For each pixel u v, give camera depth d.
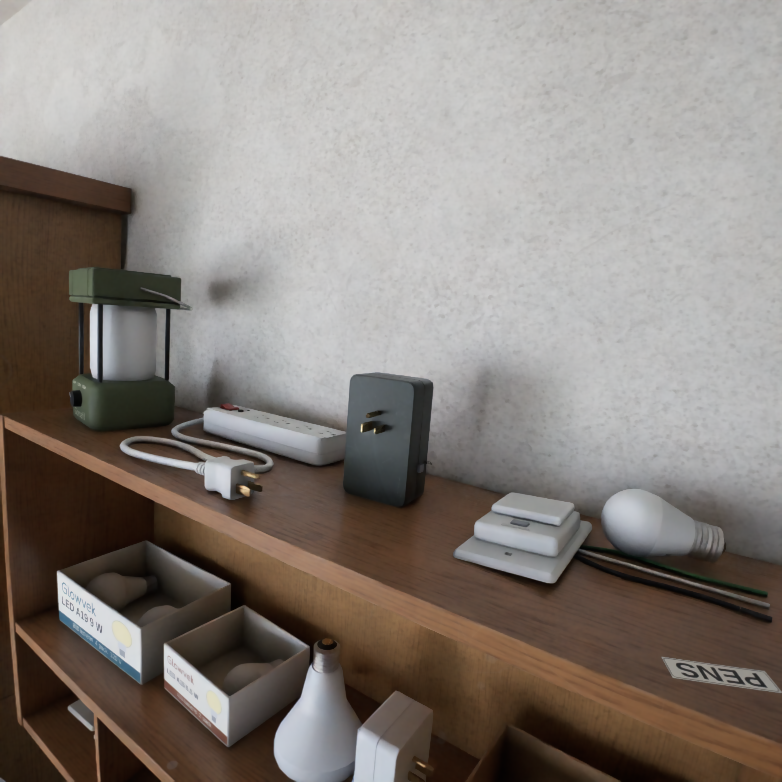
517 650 0.250
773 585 0.324
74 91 0.909
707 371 0.386
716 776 0.383
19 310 0.714
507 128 0.460
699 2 0.367
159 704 0.543
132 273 0.576
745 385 0.372
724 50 0.361
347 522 0.380
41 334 0.744
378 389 0.418
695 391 0.391
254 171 0.651
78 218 0.763
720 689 0.220
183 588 0.727
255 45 0.634
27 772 0.804
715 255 0.377
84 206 0.764
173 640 0.567
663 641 0.255
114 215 0.808
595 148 0.419
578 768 0.407
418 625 0.536
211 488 0.417
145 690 0.561
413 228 0.524
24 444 0.640
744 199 0.363
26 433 0.577
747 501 0.376
